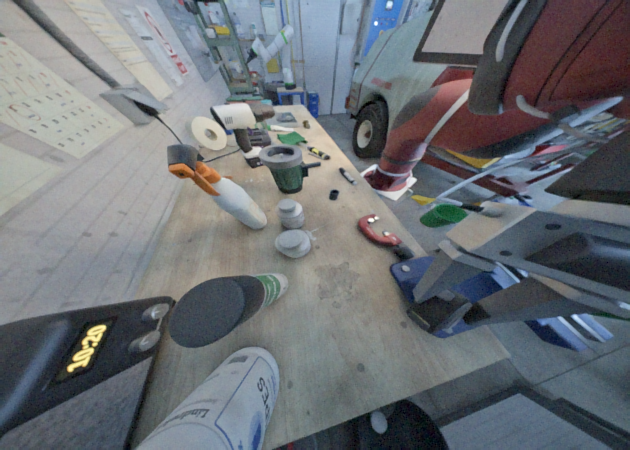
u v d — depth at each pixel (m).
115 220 0.281
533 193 1.700
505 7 0.105
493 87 0.114
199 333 0.100
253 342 0.232
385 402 0.195
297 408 0.191
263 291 0.154
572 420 0.571
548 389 0.736
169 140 0.483
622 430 0.559
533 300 0.118
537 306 0.115
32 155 0.209
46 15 0.250
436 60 0.284
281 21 2.049
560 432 0.548
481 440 0.572
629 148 0.075
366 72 1.548
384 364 0.218
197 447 0.099
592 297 0.096
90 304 0.222
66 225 0.221
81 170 0.255
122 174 0.316
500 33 0.106
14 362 0.120
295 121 0.835
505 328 0.892
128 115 0.358
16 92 0.210
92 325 0.158
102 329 0.164
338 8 2.046
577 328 0.164
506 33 0.099
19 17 0.235
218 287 0.119
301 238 0.251
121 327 0.180
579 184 0.086
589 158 0.090
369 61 1.522
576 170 0.092
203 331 0.101
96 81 0.319
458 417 0.662
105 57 0.354
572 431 0.543
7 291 0.166
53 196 0.217
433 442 0.521
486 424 0.617
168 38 0.661
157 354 0.222
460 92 0.246
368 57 1.543
